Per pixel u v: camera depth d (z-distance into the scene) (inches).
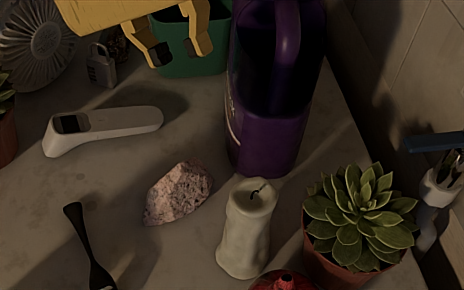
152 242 21.58
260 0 18.78
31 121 25.30
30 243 21.19
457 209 21.54
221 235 22.00
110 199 22.77
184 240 21.74
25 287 20.01
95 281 19.15
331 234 18.37
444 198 18.64
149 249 21.37
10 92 21.59
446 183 18.11
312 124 26.39
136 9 16.27
